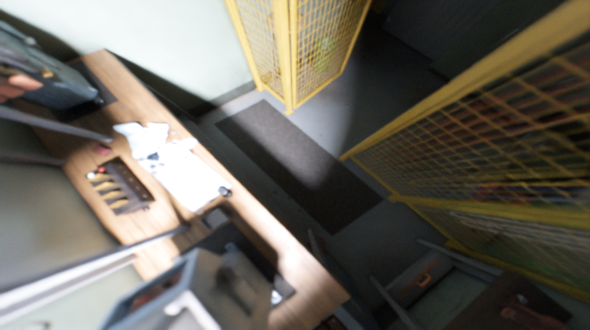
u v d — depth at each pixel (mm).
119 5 633
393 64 1603
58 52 653
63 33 618
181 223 515
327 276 482
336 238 1170
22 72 434
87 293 370
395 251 1154
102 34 676
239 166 1301
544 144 1203
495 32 1099
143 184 545
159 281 333
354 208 1225
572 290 636
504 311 596
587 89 1008
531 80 1141
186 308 239
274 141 1359
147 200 502
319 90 1397
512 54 286
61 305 330
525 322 590
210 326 238
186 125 1215
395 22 1591
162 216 519
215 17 839
